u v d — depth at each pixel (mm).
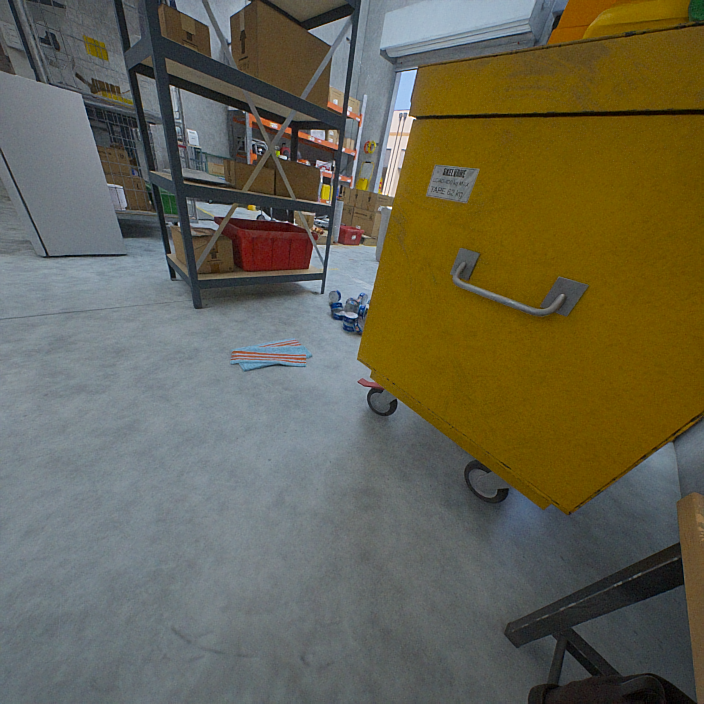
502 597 573
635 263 340
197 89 1338
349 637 480
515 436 513
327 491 702
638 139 312
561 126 355
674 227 310
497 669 479
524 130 384
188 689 402
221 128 5046
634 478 943
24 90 1306
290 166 1478
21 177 1423
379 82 5865
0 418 710
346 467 773
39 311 1150
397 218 573
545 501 584
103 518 564
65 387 834
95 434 720
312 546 589
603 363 389
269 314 1524
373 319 708
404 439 904
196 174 1231
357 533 628
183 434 768
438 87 444
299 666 441
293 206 1481
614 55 305
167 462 691
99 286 1441
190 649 435
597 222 355
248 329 1339
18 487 584
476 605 553
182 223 1186
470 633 514
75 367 913
